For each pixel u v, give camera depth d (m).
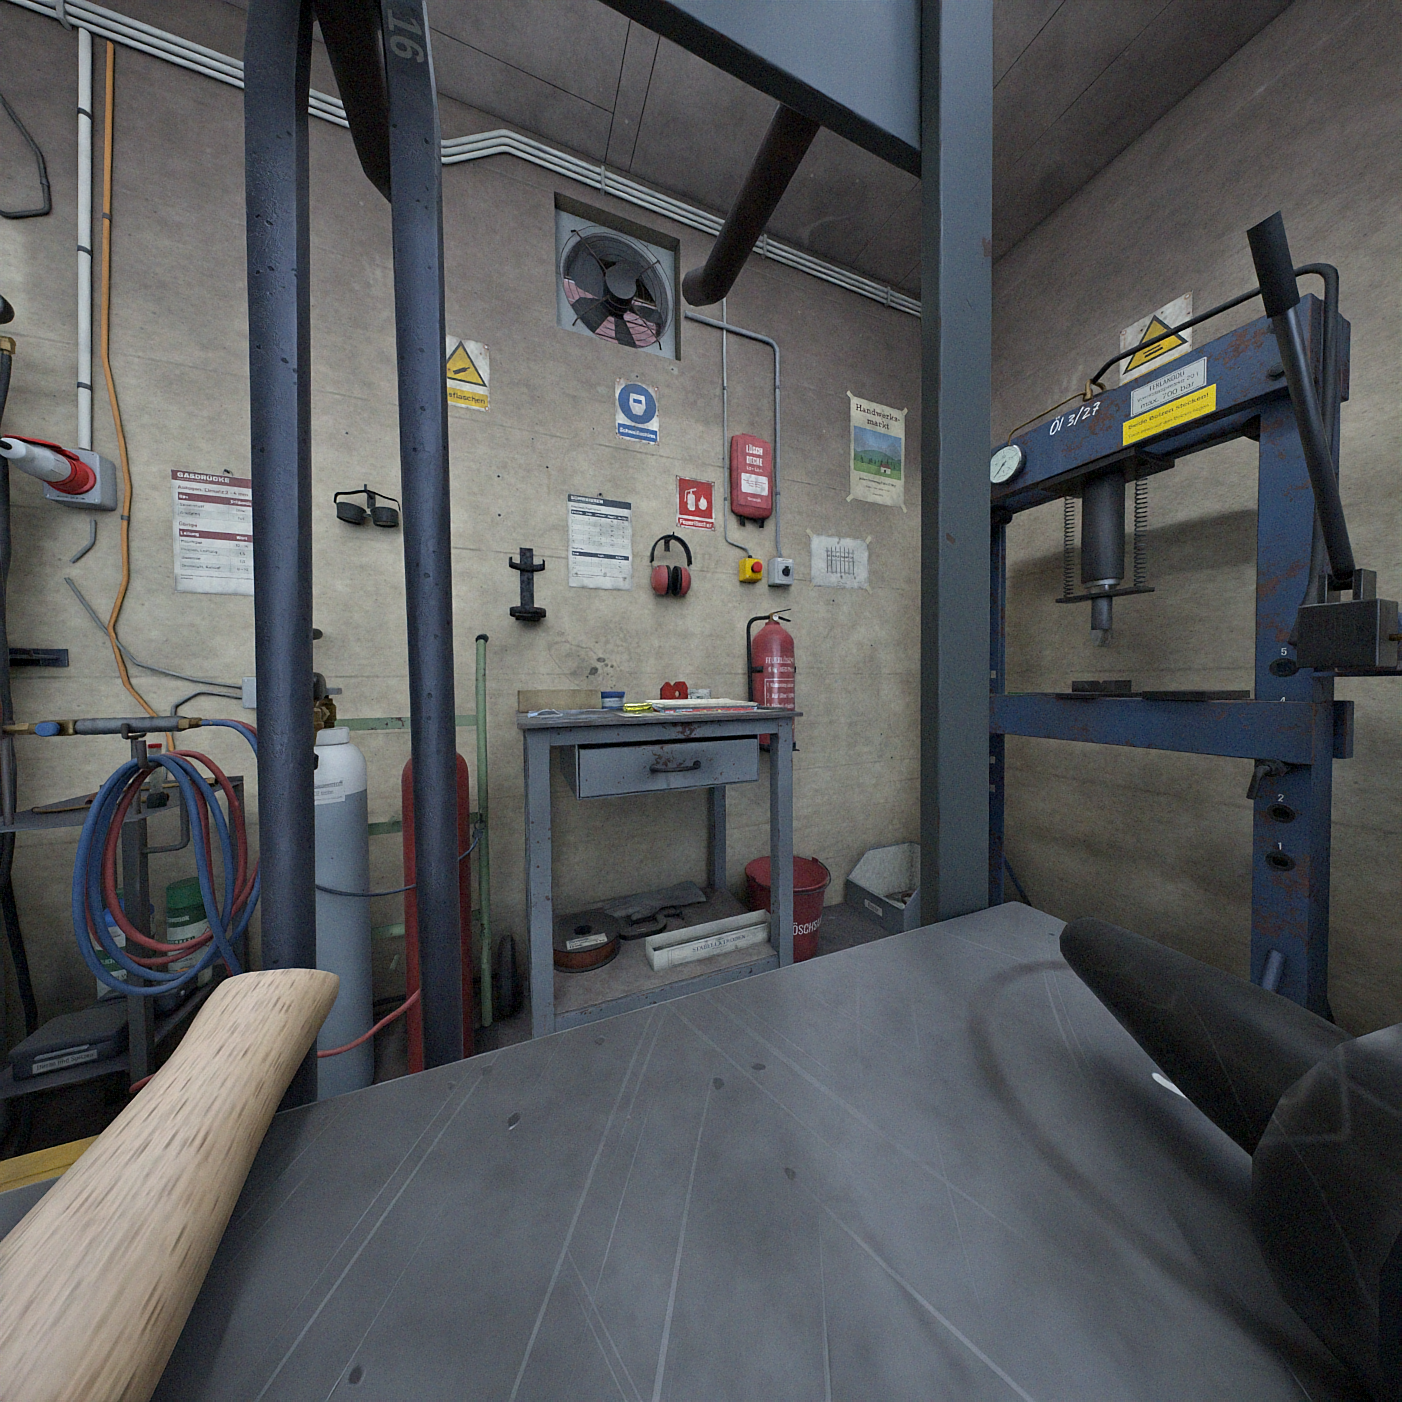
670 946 1.210
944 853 0.153
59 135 1.027
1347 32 1.074
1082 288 1.575
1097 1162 0.074
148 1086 0.069
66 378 1.038
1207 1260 0.062
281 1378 0.052
